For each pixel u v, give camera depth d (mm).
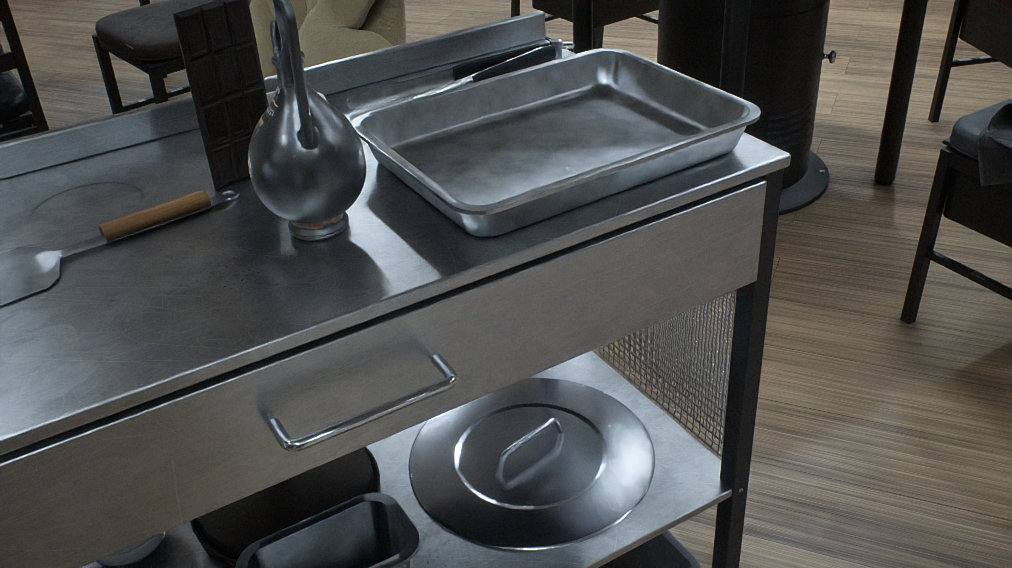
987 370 1925
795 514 1638
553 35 3790
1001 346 1987
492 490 1153
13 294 773
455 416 1270
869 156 2748
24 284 784
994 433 1774
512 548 1078
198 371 681
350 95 1047
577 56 1048
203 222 862
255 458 740
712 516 1645
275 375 714
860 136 2861
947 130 2861
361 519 1024
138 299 760
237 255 809
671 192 858
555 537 1086
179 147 1005
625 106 1021
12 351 710
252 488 751
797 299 2172
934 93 2882
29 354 705
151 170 961
